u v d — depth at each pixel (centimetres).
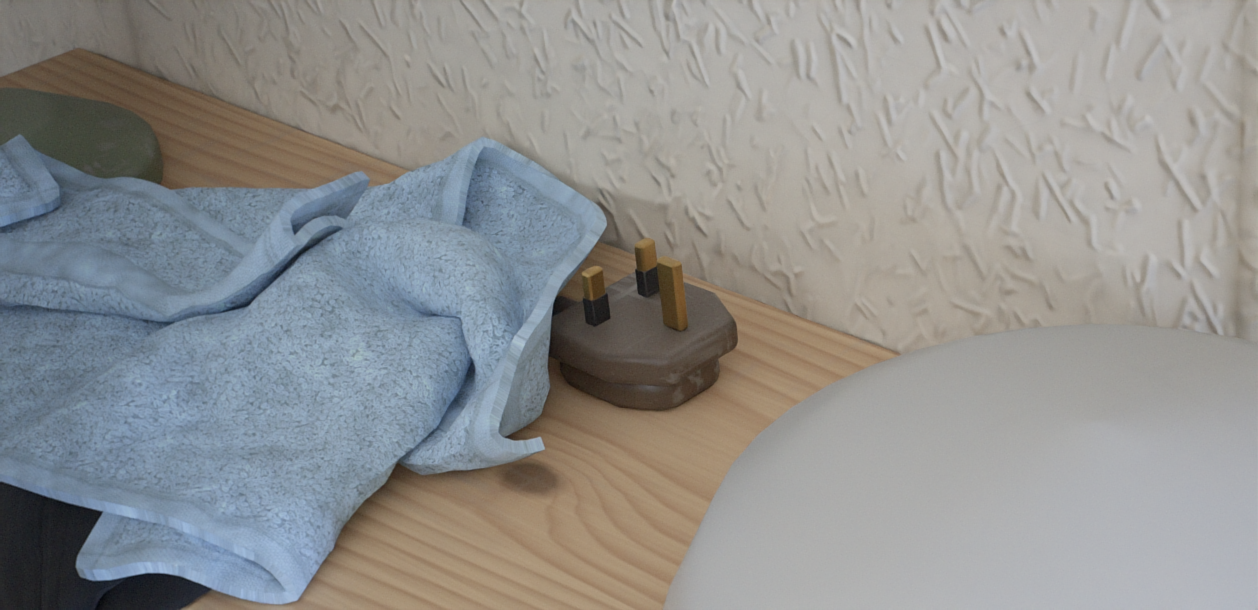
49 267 79.4
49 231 81.9
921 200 73.5
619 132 81.6
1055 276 71.1
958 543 53.3
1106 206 68.7
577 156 83.7
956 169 71.9
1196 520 53.4
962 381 59.2
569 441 73.1
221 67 96.4
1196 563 52.3
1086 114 67.7
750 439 72.7
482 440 69.1
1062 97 68.0
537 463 72.1
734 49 76.1
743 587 55.0
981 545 53.1
